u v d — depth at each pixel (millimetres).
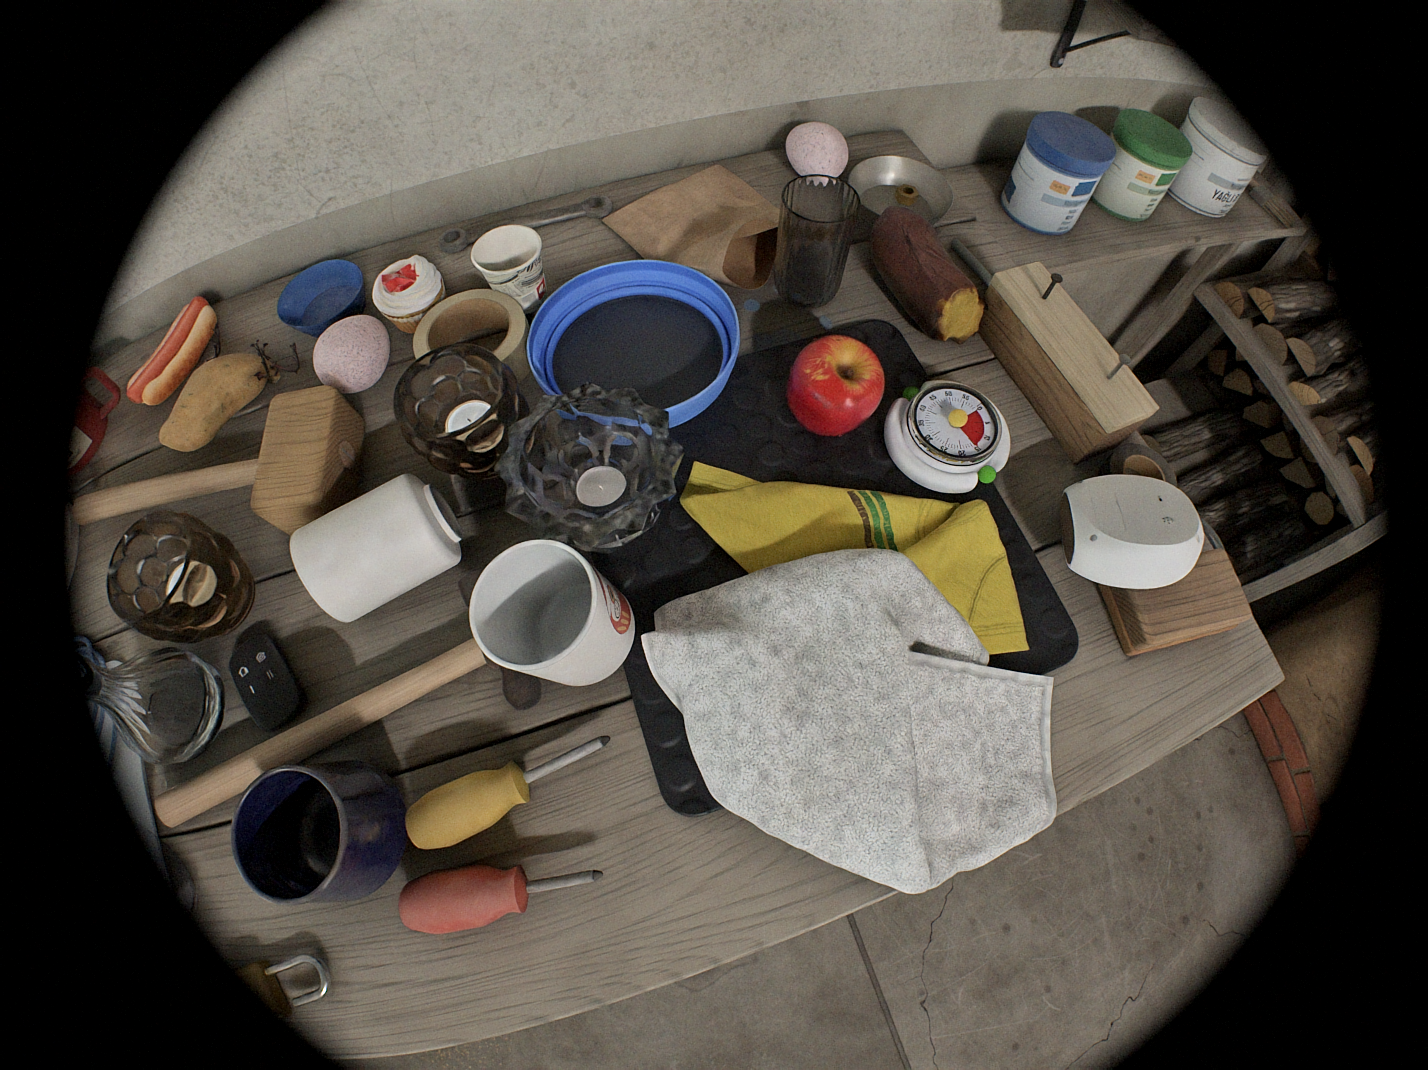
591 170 596
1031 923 1041
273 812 321
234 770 344
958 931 1039
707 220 576
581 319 526
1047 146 600
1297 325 982
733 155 637
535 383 500
